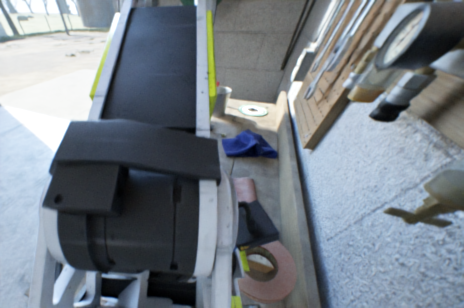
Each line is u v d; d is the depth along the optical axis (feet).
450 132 0.534
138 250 0.196
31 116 9.777
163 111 0.284
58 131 8.429
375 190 0.800
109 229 0.192
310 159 1.495
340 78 1.244
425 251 0.560
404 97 0.610
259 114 2.796
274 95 4.117
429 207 0.435
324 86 1.462
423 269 0.552
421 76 0.565
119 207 0.184
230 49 3.876
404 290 0.584
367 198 0.829
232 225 0.206
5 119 9.585
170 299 0.384
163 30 0.373
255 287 0.749
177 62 0.329
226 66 4.123
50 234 0.199
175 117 0.278
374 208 0.779
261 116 2.769
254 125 2.564
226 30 3.687
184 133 0.212
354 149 1.010
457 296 0.467
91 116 0.281
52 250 0.208
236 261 0.611
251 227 0.433
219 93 2.499
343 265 0.852
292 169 1.520
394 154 0.761
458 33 0.378
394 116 0.649
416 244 0.589
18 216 4.907
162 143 0.196
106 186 0.169
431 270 0.533
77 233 0.187
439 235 0.538
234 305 0.519
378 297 0.656
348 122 1.137
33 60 22.318
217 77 4.359
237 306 0.527
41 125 8.940
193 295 0.373
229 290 0.190
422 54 0.416
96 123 0.201
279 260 0.775
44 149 7.328
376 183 0.806
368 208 0.809
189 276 0.505
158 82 0.311
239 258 0.616
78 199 0.165
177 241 0.187
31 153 7.141
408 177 0.677
